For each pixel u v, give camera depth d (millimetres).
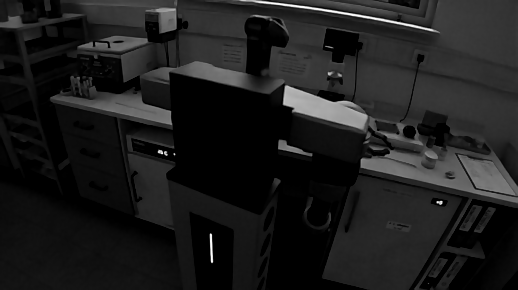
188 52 2060
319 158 739
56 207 2061
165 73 744
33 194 2141
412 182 1238
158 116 1517
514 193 1186
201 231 734
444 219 1311
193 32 1931
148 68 1934
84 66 1696
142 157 1665
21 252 1676
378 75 1781
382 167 1289
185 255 824
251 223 648
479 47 1526
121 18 2020
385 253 1505
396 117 1797
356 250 1549
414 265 1492
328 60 1826
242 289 786
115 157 1704
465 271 1505
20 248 1700
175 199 722
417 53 1604
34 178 2305
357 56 1699
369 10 1657
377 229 1445
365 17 1544
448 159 1407
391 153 1404
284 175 1698
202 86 558
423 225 1359
